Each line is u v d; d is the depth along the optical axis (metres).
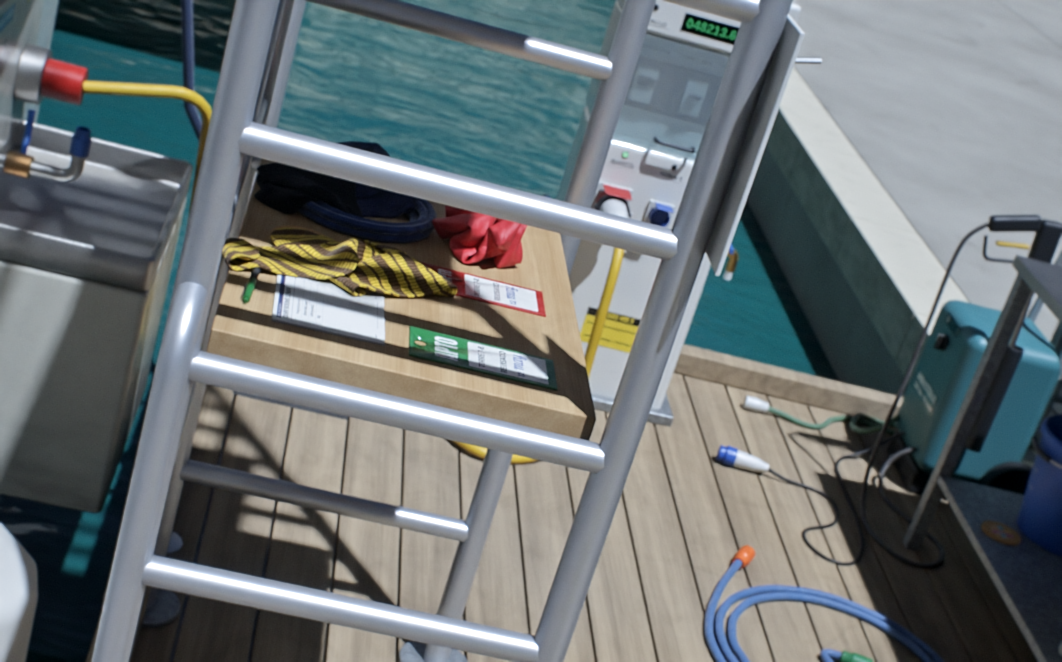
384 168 1.955
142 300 3.255
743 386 4.896
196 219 1.963
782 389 4.908
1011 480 4.484
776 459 4.526
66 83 3.510
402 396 2.126
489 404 2.138
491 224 2.528
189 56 4.132
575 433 2.162
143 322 3.319
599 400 4.474
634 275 4.366
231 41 1.886
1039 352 4.413
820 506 4.339
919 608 3.988
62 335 3.272
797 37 1.870
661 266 2.036
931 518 4.225
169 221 3.424
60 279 3.226
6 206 3.405
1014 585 3.734
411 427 2.092
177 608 3.126
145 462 1.989
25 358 3.287
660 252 2.016
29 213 3.406
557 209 1.989
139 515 2.015
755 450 4.540
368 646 3.211
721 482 4.301
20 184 3.527
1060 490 3.886
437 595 3.441
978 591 4.172
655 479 4.209
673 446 4.415
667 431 4.489
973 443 4.425
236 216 2.805
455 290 2.377
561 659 2.247
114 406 3.340
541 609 3.506
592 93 4.385
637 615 3.594
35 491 3.406
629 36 2.719
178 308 1.958
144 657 2.987
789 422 4.781
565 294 2.521
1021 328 4.317
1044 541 3.944
